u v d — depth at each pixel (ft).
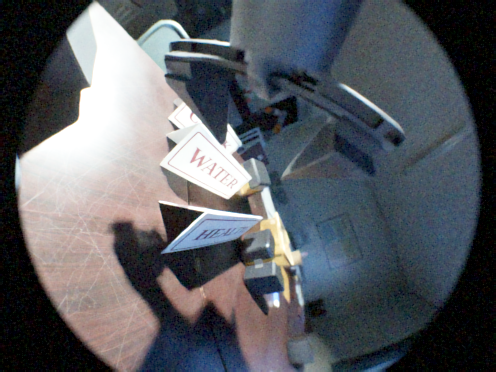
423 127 2.817
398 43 2.133
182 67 0.204
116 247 0.238
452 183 2.012
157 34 0.795
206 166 0.664
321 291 7.059
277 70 0.179
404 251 5.049
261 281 0.714
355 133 0.177
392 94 3.688
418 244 3.920
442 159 2.317
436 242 2.765
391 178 5.643
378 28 2.433
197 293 0.407
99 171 0.255
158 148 0.517
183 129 0.535
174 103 0.736
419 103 2.607
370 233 7.092
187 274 0.415
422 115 2.678
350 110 0.186
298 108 10.135
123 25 0.754
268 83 0.172
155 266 0.319
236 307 0.557
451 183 2.055
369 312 4.776
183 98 0.264
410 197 4.396
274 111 8.355
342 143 0.184
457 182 1.797
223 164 0.729
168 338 0.216
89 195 0.214
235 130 11.020
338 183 9.139
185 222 0.529
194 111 0.304
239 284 0.688
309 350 0.688
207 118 0.325
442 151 2.206
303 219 9.348
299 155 0.352
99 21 0.208
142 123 0.456
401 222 5.289
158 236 0.379
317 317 6.381
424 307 2.393
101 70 0.270
